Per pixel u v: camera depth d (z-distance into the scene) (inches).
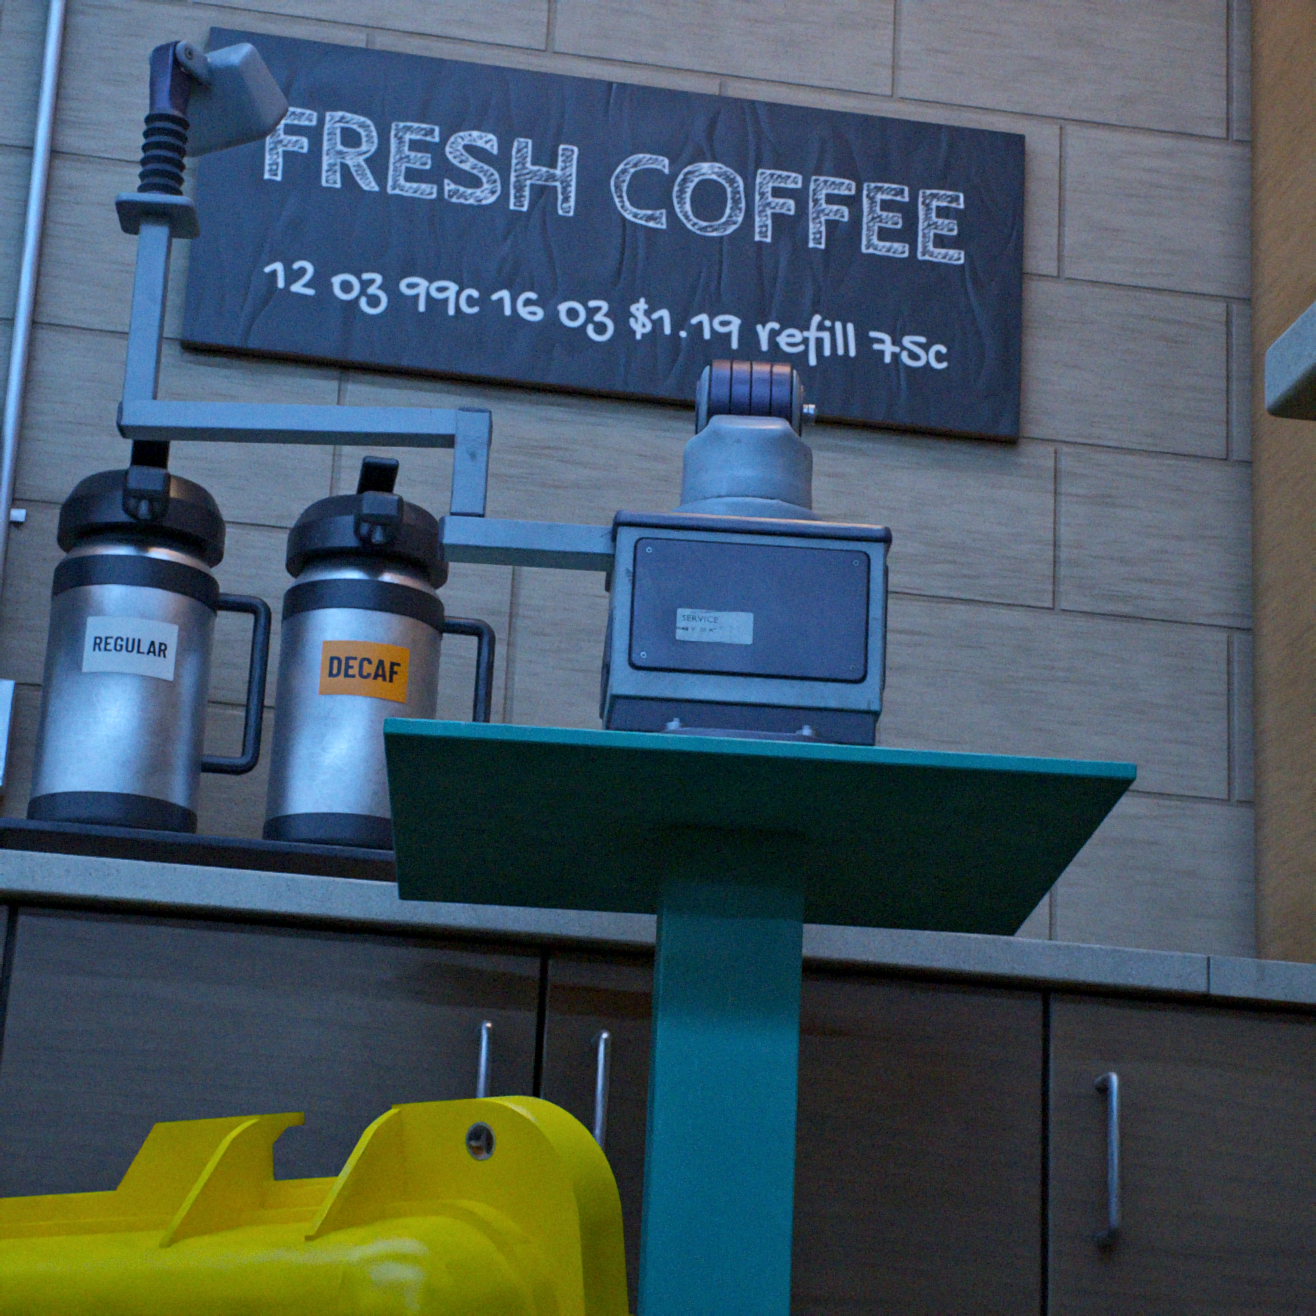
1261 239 146.76
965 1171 104.62
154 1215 38.25
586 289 140.33
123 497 118.73
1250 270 147.68
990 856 91.79
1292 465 139.73
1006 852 91.25
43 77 138.54
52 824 115.90
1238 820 139.70
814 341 141.65
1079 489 142.89
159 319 95.42
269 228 138.37
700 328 140.81
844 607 90.63
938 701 138.71
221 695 132.85
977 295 143.80
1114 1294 104.37
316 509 122.85
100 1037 100.70
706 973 88.90
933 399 141.92
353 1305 33.79
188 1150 38.01
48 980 100.91
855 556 91.11
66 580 120.29
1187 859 138.73
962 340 143.02
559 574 137.15
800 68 146.38
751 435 93.77
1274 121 146.77
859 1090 104.74
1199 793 139.73
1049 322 145.01
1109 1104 104.65
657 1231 86.72
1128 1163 105.73
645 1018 104.10
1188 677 141.23
